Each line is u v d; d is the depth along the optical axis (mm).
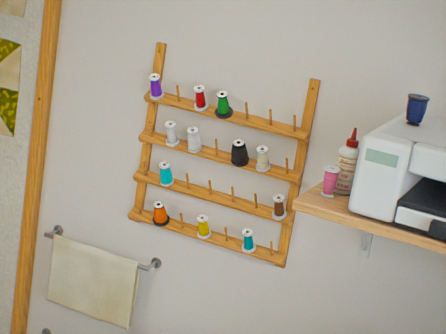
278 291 2203
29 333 2531
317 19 2035
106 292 2328
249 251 2167
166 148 2249
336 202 1774
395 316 2097
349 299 2134
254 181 2172
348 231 2103
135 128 2272
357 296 2125
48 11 2269
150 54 2216
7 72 2357
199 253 2269
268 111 2123
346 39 2018
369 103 2025
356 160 1805
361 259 2103
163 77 2214
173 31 2180
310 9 2037
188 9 2154
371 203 1690
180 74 2195
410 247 2051
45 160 2398
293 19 2057
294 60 2075
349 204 1710
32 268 2478
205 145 2205
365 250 2091
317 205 1738
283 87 2097
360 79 2023
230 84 2148
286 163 2082
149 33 2206
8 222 2451
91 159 2341
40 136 2352
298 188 2118
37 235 2455
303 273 2168
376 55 1998
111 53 2258
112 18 2238
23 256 2447
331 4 2016
